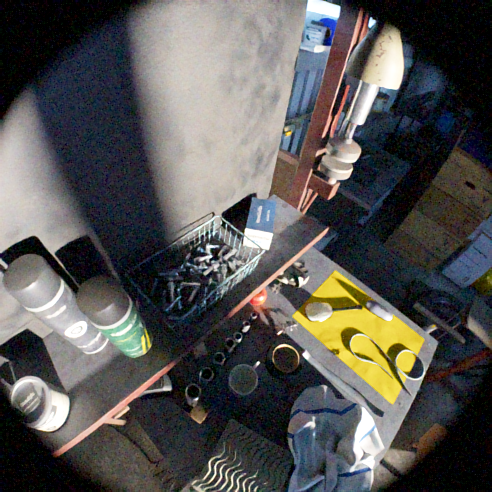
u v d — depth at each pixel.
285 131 1.074
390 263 2.101
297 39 0.444
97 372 0.423
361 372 0.731
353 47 0.552
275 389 0.685
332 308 0.858
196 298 0.524
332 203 1.404
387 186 1.338
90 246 0.413
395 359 0.760
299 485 0.461
